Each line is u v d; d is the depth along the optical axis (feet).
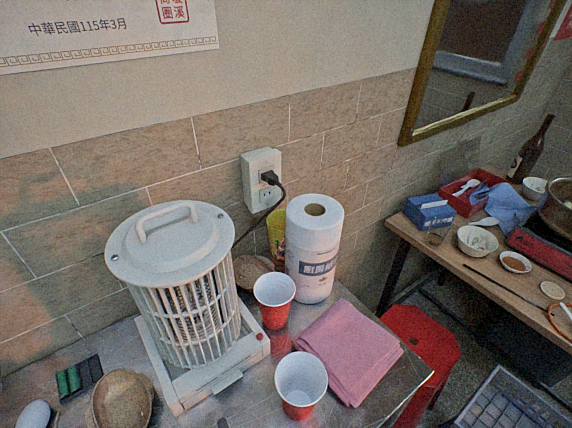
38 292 1.717
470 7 2.552
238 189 2.173
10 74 1.195
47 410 1.642
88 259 1.790
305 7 1.752
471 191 3.933
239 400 1.772
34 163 1.391
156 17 1.368
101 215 1.697
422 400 3.237
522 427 2.793
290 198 2.552
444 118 3.268
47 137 1.369
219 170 1.996
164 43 1.438
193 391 1.662
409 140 3.010
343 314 2.100
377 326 2.057
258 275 2.454
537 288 2.887
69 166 1.479
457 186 4.078
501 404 2.955
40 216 1.520
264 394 1.799
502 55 3.286
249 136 1.993
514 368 4.407
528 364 4.279
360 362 1.860
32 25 1.157
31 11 1.137
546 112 5.188
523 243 3.132
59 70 1.273
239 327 1.915
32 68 1.219
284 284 2.058
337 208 1.956
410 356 1.990
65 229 1.623
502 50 3.231
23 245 1.544
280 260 2.507
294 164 2.369
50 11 1.165
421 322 3.629
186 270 1.271
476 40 2.854
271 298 2.158
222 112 1.795
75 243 1.694
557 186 3.220
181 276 1.247
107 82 1.392
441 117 3.220
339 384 1.780
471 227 3.284
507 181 3.965
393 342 1.965
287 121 2.110
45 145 1.380
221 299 1.535
